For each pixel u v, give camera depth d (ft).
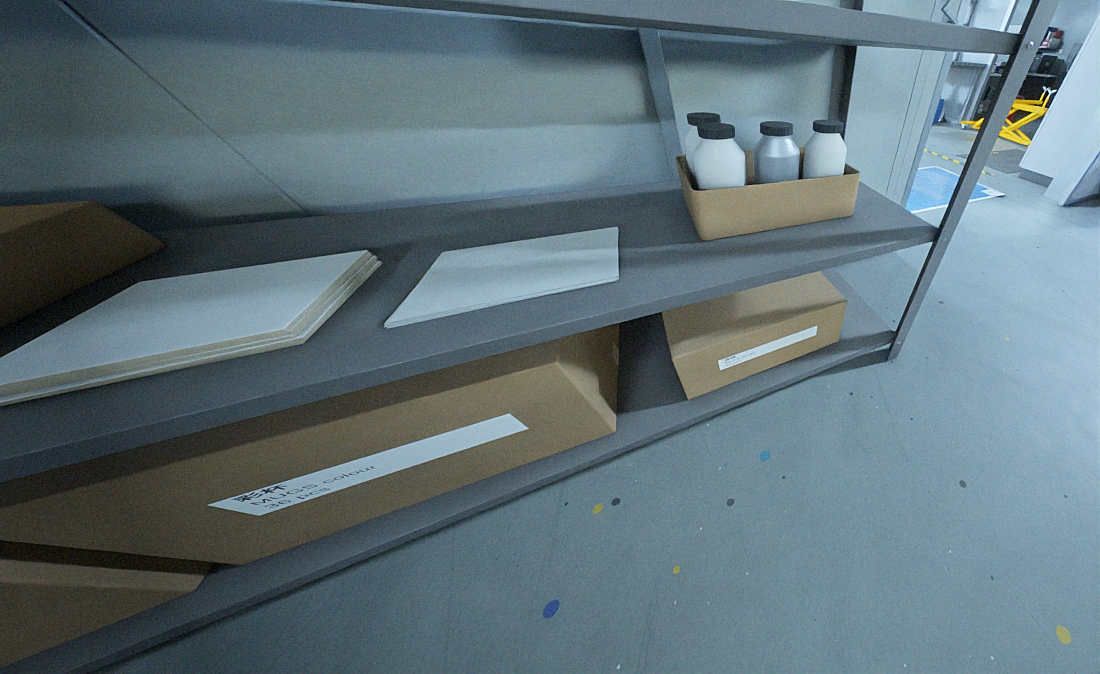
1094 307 3.769
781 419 2.393
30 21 1.214
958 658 1.496
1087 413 2.604
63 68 1.295
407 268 1.383
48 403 0.841
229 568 1.374
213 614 1.278
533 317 1.199
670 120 2.245
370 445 1.281
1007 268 4.355
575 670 1.397
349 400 1.224
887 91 2.912
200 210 1.672
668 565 1.694
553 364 1.420
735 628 1.527
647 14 0.769
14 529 0.948
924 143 3.531
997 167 8.431
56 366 0.847
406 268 1.383
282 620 1.458
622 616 1.535
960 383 2.763
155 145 1.496
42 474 0.978
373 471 1.364
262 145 1.634
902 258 4.391
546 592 1.584
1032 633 1.577
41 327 1.027
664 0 0.767
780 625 1.545
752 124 2.534
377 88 1.689
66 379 0.848
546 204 1.964
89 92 1.349
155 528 1.123
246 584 1.340
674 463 2.100
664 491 1.967
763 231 1.862
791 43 2.300
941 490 2.071
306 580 1.392
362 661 1.380
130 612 1.240
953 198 1.939
